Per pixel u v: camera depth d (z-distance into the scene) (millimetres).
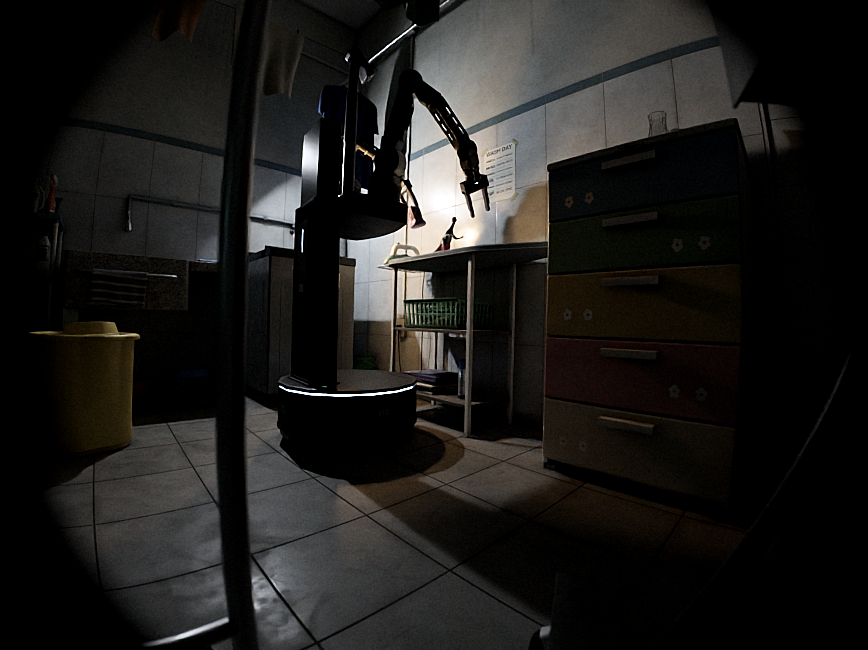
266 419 1832
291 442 1504
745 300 882
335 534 852
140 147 2086
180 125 2243
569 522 924
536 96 1832
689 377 962
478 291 2088
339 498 1038
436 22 2380
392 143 1444
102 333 1212
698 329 948
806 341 1064
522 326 1878
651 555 759
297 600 622
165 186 2204
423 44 2474
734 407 879
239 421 306
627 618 576
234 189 298
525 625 577
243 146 301
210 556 723
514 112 1921
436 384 1886
